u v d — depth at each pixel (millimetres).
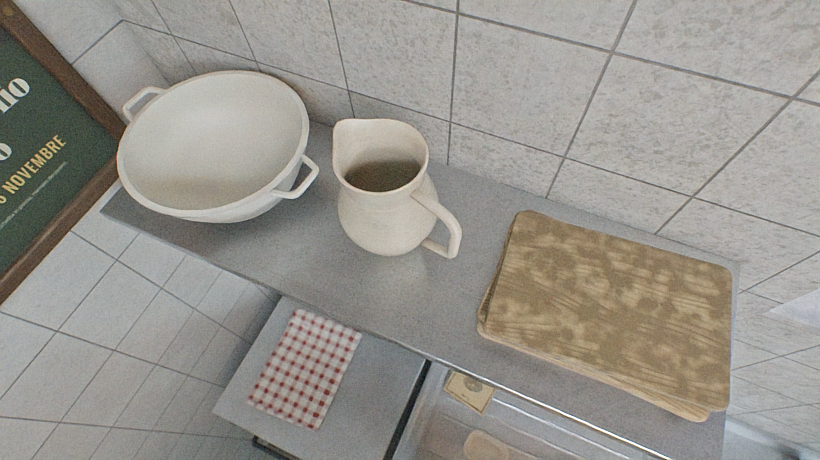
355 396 1101
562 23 376
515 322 469
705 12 324
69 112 621
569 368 478
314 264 553
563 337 460
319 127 663
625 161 479
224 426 1427
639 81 392
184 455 1258
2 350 660
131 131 532
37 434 771
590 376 474
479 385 1100
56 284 704
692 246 554
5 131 557
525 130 502
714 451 443
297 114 565
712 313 469
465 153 584
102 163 696
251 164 612
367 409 1085
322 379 1117
